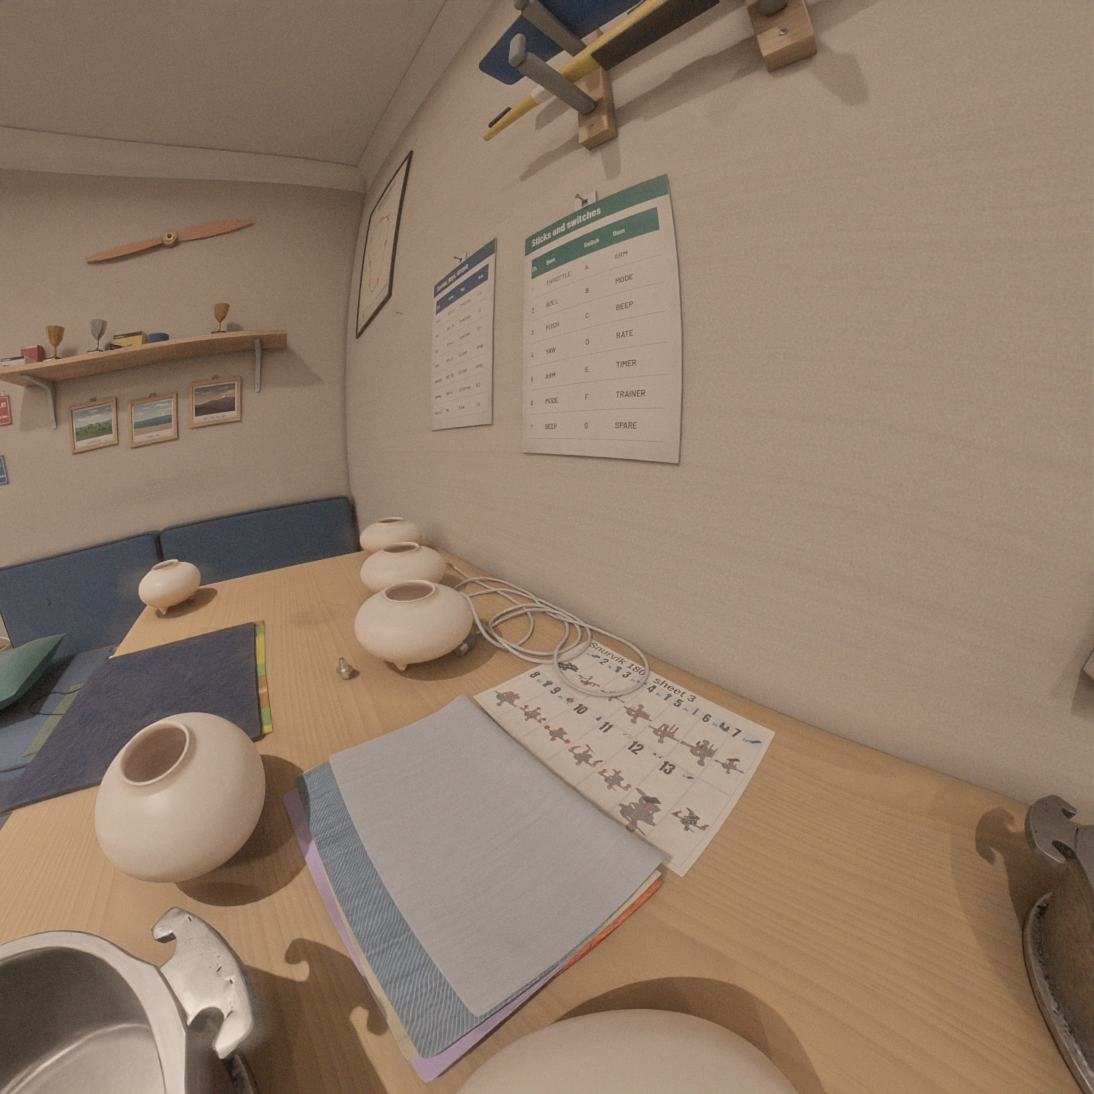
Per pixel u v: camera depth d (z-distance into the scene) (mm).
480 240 404
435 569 421
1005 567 79
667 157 176
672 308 234
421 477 686
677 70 112
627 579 335
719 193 164
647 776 186
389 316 731
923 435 119
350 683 267
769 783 160
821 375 166
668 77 122
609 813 161
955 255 59
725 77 92
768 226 150
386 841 123
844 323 140
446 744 199
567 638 359
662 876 115
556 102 219
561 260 304
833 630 188
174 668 212
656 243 222
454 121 384
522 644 348
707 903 93
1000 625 81
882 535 154
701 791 167
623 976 63
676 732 222
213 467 929
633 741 218
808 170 103
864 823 101
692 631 286
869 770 137
